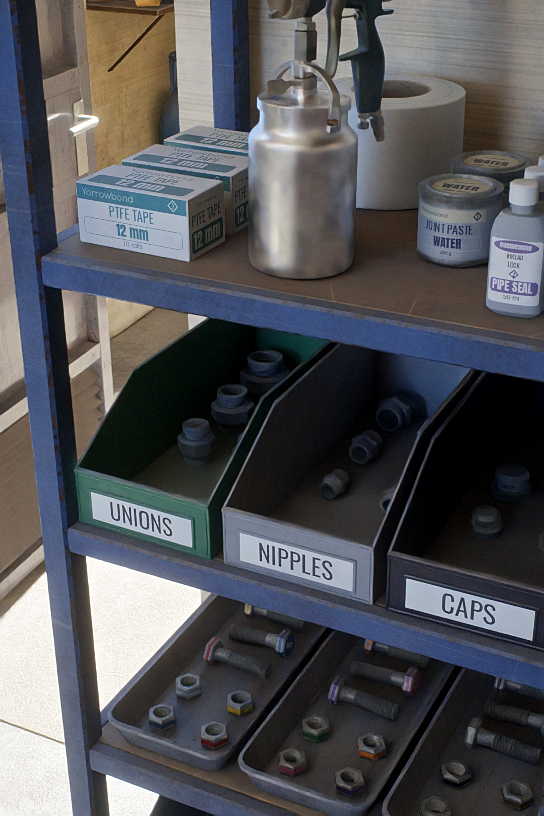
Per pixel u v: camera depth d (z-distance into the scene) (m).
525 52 1.368
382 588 1.233
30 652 2.862
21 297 1.237
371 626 1.207
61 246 1.232
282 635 1.610
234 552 1.268
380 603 1.220
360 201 1.318
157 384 1.431
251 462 1.285
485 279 1.144
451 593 1.164
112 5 4.603
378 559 1.204
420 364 1.523
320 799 1.357
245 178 1.251
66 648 1.421
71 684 1.443
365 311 1.080
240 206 1.254
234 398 1.490
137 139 5.114
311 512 1.358
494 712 1.500
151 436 1.443
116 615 2.981
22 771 2.528
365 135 1.286
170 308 1.160
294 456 1.381
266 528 1.236
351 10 1.437
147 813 2.425
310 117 1.084
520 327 1.049
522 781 1.421
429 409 1.543
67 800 2.457
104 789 1.535
